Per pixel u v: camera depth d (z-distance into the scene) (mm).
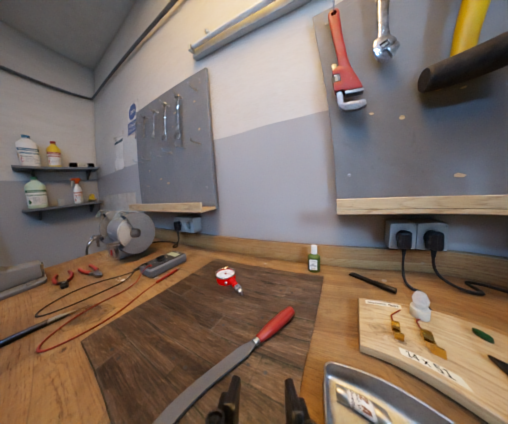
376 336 225
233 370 218
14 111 1094
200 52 675
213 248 771
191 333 295
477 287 321
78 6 1000
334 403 168
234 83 647
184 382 201
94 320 321
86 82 1441
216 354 247
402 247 367
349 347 233
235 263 608
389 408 163
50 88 1232
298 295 393
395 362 194
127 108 1111
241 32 580
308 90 514
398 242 376
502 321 257
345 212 399
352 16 390
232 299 402
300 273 496
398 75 360
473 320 254
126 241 648
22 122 1114
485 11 276
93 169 1431
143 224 708
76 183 1331
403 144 379
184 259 650
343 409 163
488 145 303
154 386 197
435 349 193
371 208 367
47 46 1233
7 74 1094
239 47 616
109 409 181
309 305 351
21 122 1111
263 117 604
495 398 169
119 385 201
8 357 269
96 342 265
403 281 369
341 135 458
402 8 343
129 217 654
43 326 311
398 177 395
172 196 862
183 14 754
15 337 294
